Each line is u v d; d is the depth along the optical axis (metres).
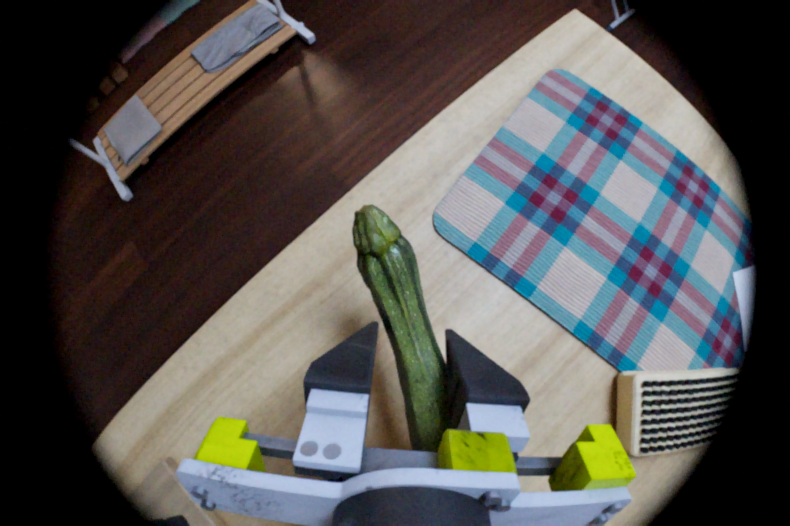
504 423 0.114
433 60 1.142
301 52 1.181
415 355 0.160
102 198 1.110
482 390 0.122
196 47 1.091
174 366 0.259
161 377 0.258
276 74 1.166
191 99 1.089
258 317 0.264
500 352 0.250
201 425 0.249
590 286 0.252
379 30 1.183
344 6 1.221
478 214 0.268
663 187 0.265
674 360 0.237
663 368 0.237
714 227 0.256
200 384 0.255
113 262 1.054
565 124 0.281
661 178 0.267
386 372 0.251
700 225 0.257
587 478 0.097
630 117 0.280
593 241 0.259
